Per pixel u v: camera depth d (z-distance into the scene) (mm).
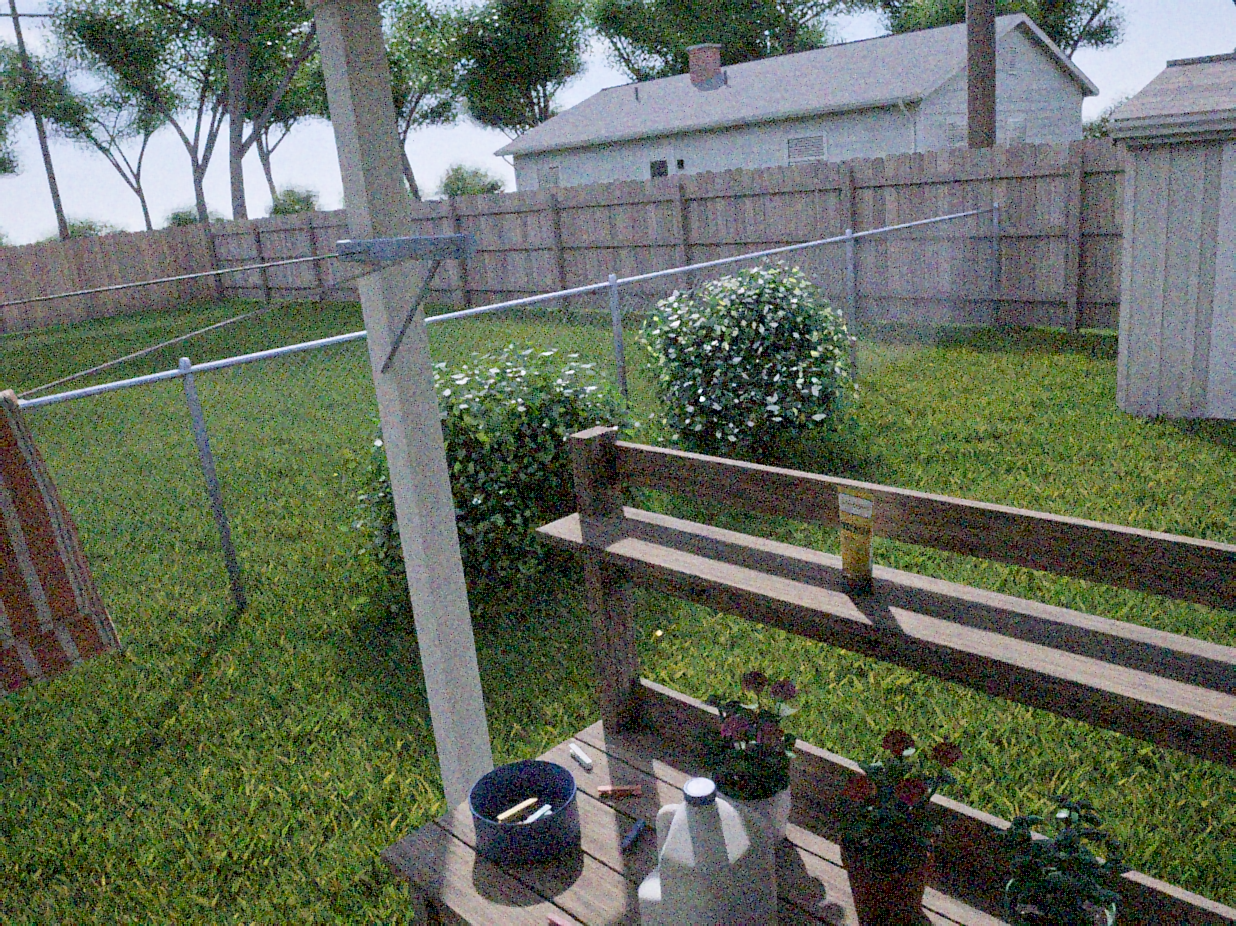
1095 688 1019
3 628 1251
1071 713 1207
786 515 1451
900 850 1249
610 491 1715
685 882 1174
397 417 1992
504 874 1472
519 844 1477
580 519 1688
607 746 1781
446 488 2079
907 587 1299
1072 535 1146
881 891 1258
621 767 1713
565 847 1513
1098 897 1081
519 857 1484
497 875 1471
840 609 1256
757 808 1417
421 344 1986
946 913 1306
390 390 1983
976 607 1223
